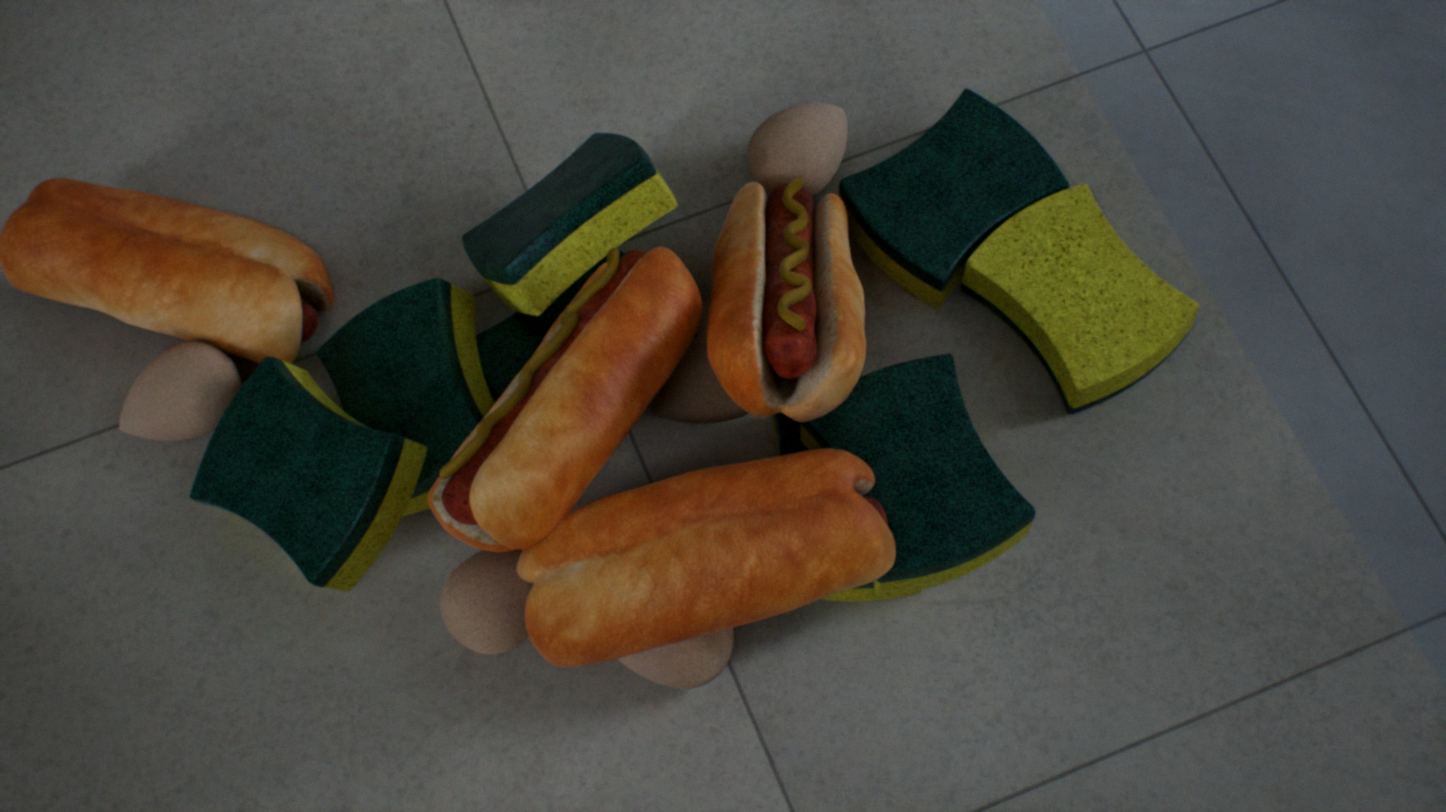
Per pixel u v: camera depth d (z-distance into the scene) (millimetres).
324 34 971
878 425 813
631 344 795
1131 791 799
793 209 861
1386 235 908
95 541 857
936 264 875
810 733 812
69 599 845
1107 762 804
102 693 827
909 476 802
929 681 821
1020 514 794
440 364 832
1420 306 892
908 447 808
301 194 931
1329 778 799
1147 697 815
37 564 853
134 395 853
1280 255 905
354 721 819
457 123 947
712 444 870
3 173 940
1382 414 869
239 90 958
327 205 928
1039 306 865
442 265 913
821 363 781
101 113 954
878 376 823
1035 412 873
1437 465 858
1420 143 929
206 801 806
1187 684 817
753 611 757
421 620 837
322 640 835
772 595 754
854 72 954
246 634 837
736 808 799
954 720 813
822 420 814
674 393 849
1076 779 801
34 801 807
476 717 818
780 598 755
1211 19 963
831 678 822
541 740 814
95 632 839
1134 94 945
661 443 871
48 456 875
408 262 914
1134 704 814
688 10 972
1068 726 811
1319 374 878
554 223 845
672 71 957
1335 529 846
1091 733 809
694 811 799
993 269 873
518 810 801
